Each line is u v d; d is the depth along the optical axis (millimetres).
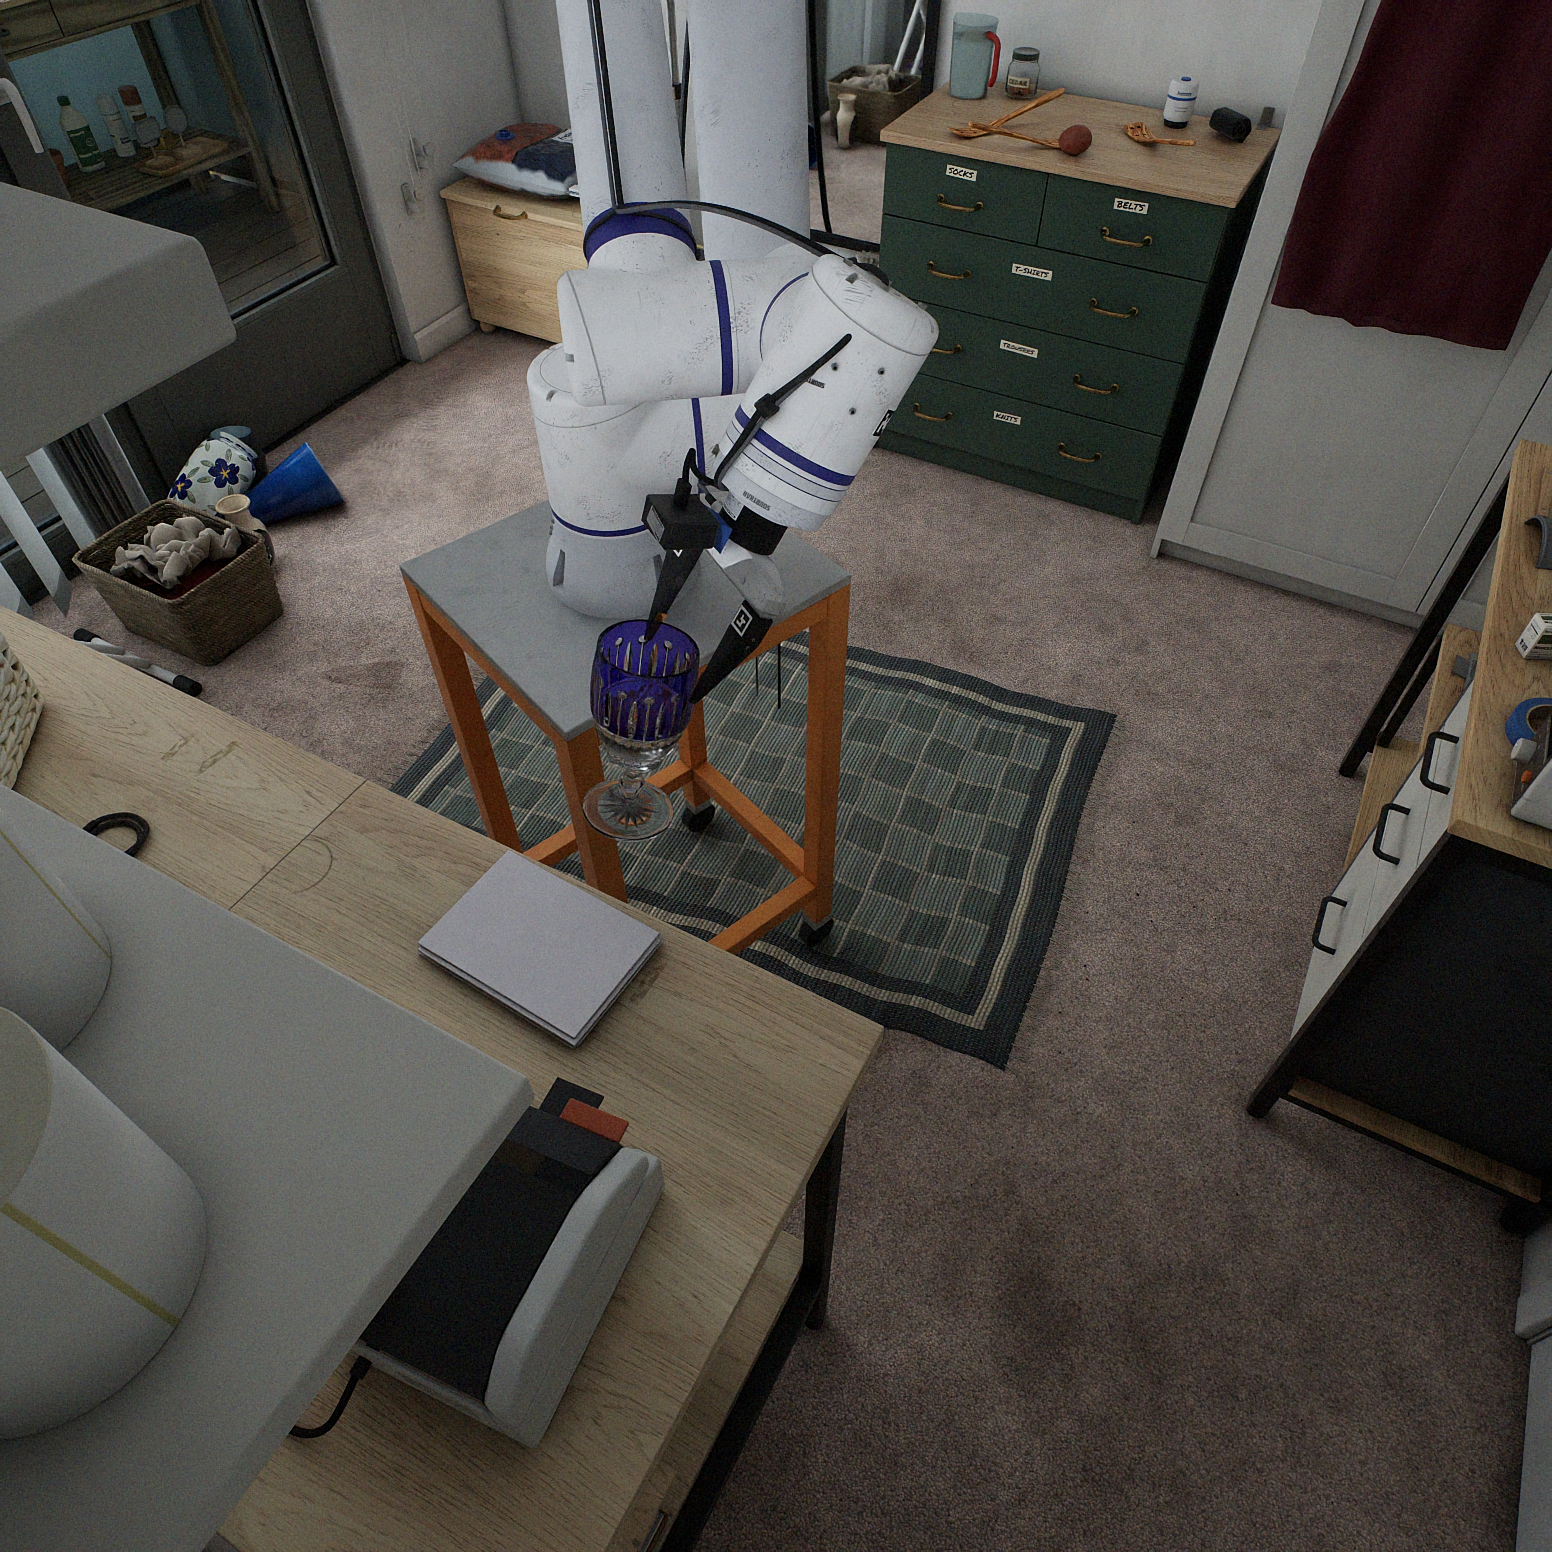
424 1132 385
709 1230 868
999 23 2727
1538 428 2220
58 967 396
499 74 3424
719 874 2182
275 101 2926
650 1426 778
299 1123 387
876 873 2184
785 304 776
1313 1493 1489
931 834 2250
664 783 2068
